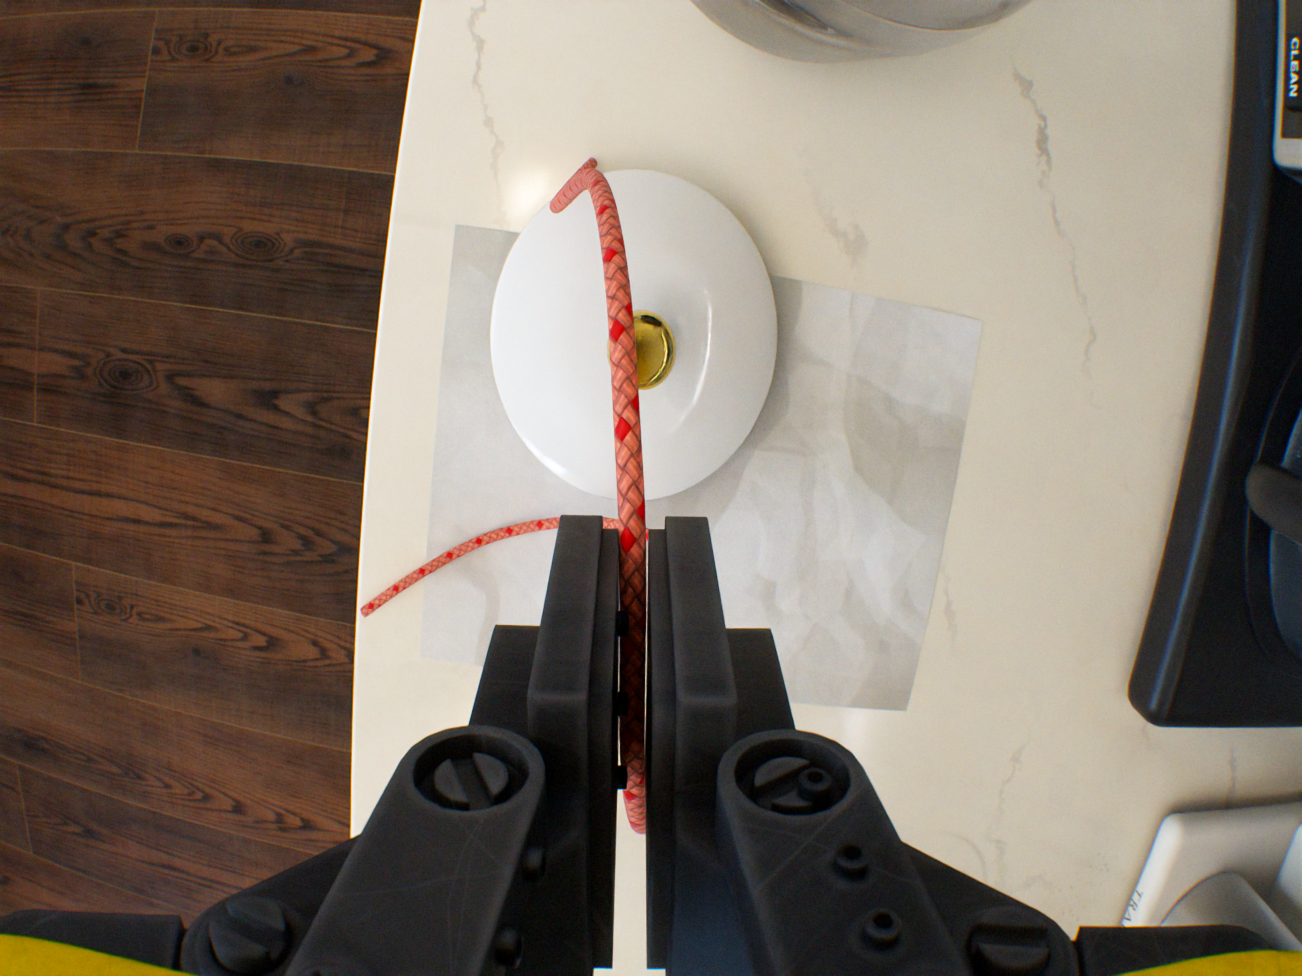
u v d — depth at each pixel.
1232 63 0.278
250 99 1.096
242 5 1.065
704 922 0.071
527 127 0.272
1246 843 0.334
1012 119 0.280
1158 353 0.301
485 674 0.093
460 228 0.277
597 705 0.077
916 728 0.326
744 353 0.276
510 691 0.090
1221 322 0.280
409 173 0.272
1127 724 0.335
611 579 0.097
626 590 0.106
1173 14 0.273
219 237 1.133
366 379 1.191
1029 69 0.276
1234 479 0.278
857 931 0.054
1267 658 0.295
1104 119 0.281
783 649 0.314
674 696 0.078
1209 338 0.288
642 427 0.275
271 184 1.124
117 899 1.349
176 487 1.202
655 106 0.273
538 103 0.270
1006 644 0.321
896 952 0.052
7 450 1.166
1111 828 0.347
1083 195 0.287
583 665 0.079
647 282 0.264
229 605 1.245
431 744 0.072
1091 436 0.306
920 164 0.282
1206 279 0.296
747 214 0.282
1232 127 0.272
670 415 0.274
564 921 0.072
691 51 0.270
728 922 0.069
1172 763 0.343
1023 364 0.299
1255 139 0.258
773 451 0.299
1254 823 0.334
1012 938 0.057
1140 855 0.353
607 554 0.103
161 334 1.154
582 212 0.266
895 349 0.294
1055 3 0.271
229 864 1.341
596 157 0.275
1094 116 0.281
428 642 0.305
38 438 1.168
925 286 0.291
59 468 1.180
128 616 1.238
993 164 0.283
